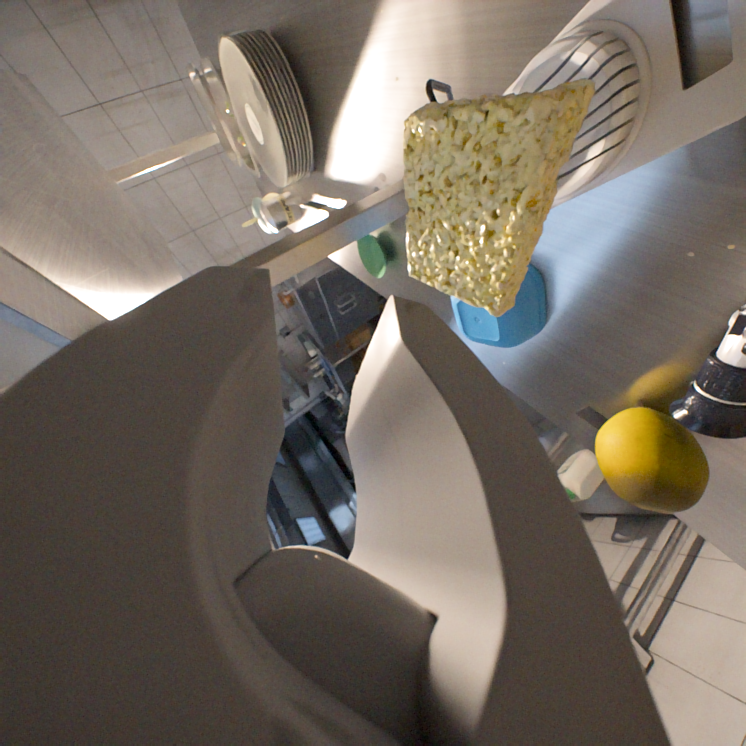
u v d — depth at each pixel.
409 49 0.193
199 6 0.399
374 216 0.236
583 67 0.119
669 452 0.169
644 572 0.905
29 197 0.177
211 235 1.579
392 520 0.058
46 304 0.148
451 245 0.118
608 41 0.104
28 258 0.137
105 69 0.950
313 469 7.162
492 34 0.150
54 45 0.845
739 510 0.192
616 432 0.197
